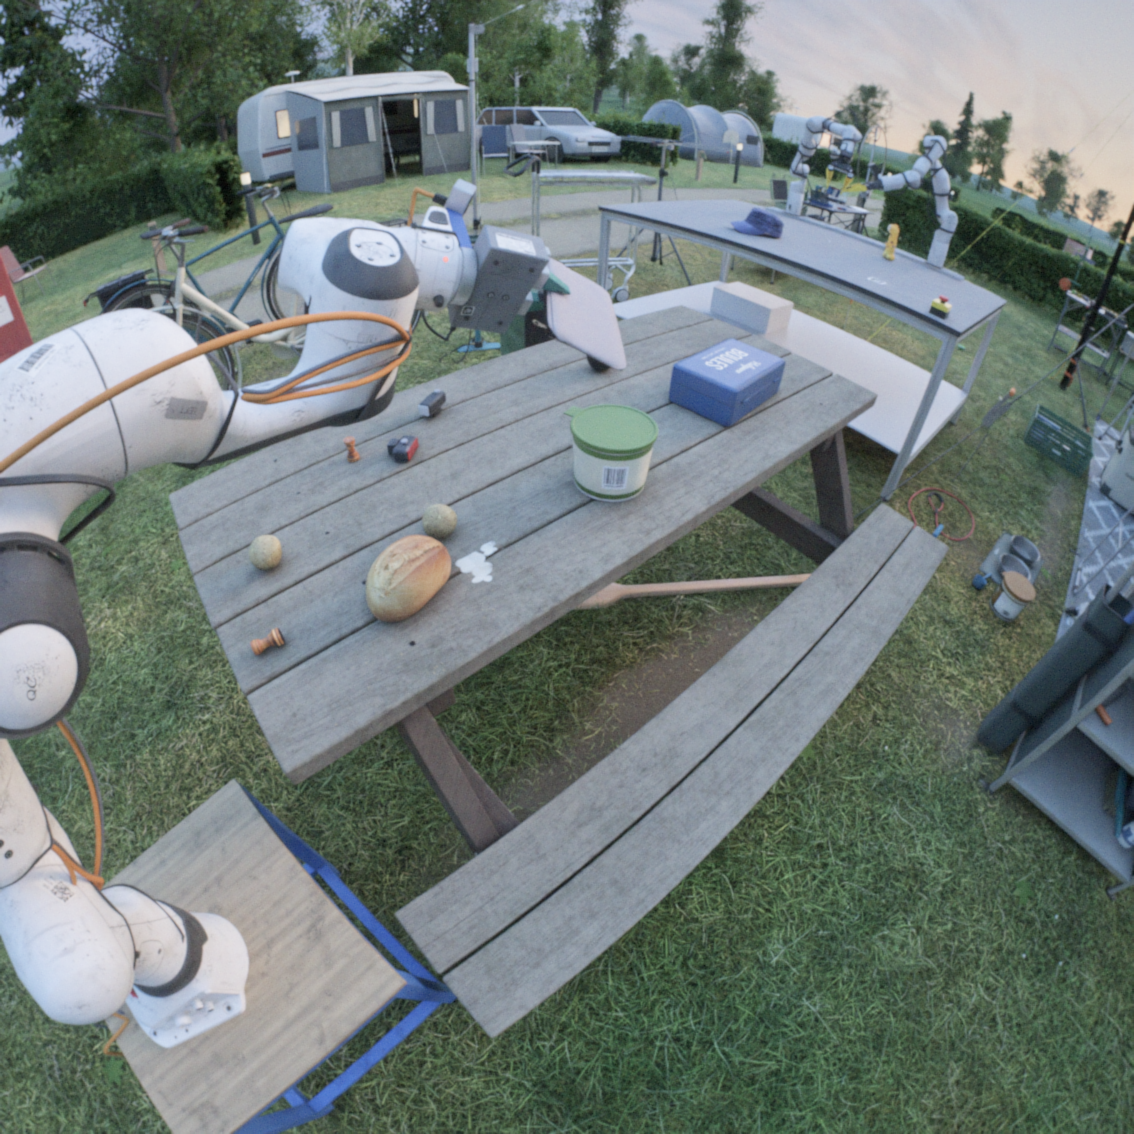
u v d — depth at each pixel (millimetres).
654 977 1018
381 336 449
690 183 9561
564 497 965
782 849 1222
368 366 450
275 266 2818
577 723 1473
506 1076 844
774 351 1473
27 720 215
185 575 1810
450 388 1240
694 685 1055
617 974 1022
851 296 1870
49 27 8321
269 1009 534
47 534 245
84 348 237
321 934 620
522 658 1617
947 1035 829
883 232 7233
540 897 775
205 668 1538
